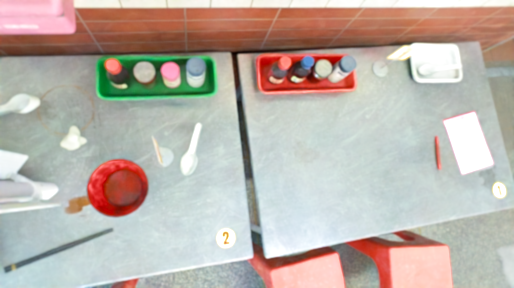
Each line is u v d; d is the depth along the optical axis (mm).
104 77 857
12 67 827
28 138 810
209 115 919
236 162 915
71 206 806
